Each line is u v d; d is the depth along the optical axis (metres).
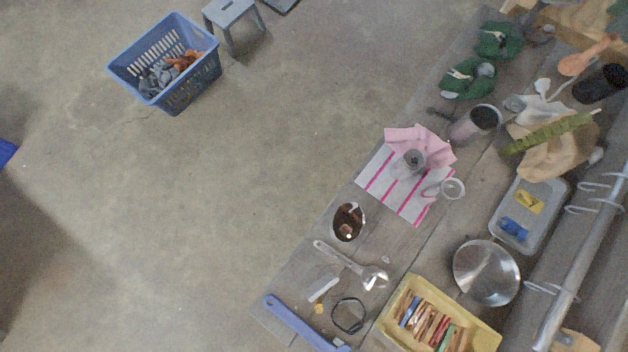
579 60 0.707
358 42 1.847
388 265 0.626
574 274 0.465
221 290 1.415
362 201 0.670
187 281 1.432
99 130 1.697
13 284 1.448
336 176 1.579
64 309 1.407
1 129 1.711
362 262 0.629
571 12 0.829
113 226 1.523
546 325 0.445
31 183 1.606
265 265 1.447
